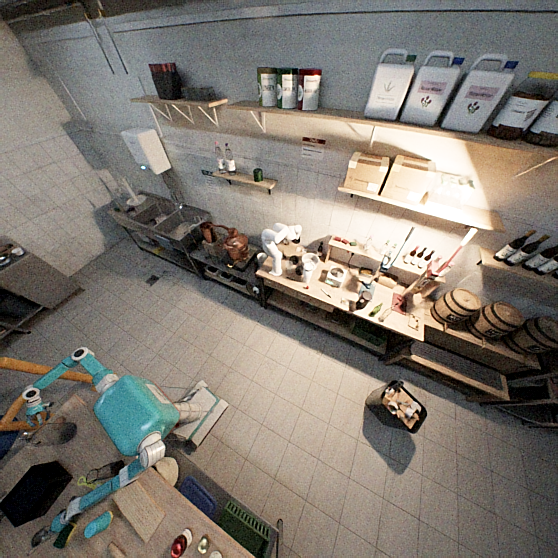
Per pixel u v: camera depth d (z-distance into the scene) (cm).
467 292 161.1
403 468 170.7
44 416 191.2
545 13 67.3
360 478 167.3
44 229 268.3
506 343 161.9
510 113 79.9
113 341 247.2
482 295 169.3
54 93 229.8
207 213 271.2
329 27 96.4
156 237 247.4
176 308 279.0
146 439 93.0
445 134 91.5
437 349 191.4
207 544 92.4
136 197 305.8
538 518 147.2
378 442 183.4
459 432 186.3
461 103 83.8
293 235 183.0
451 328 164.9
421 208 122.2
